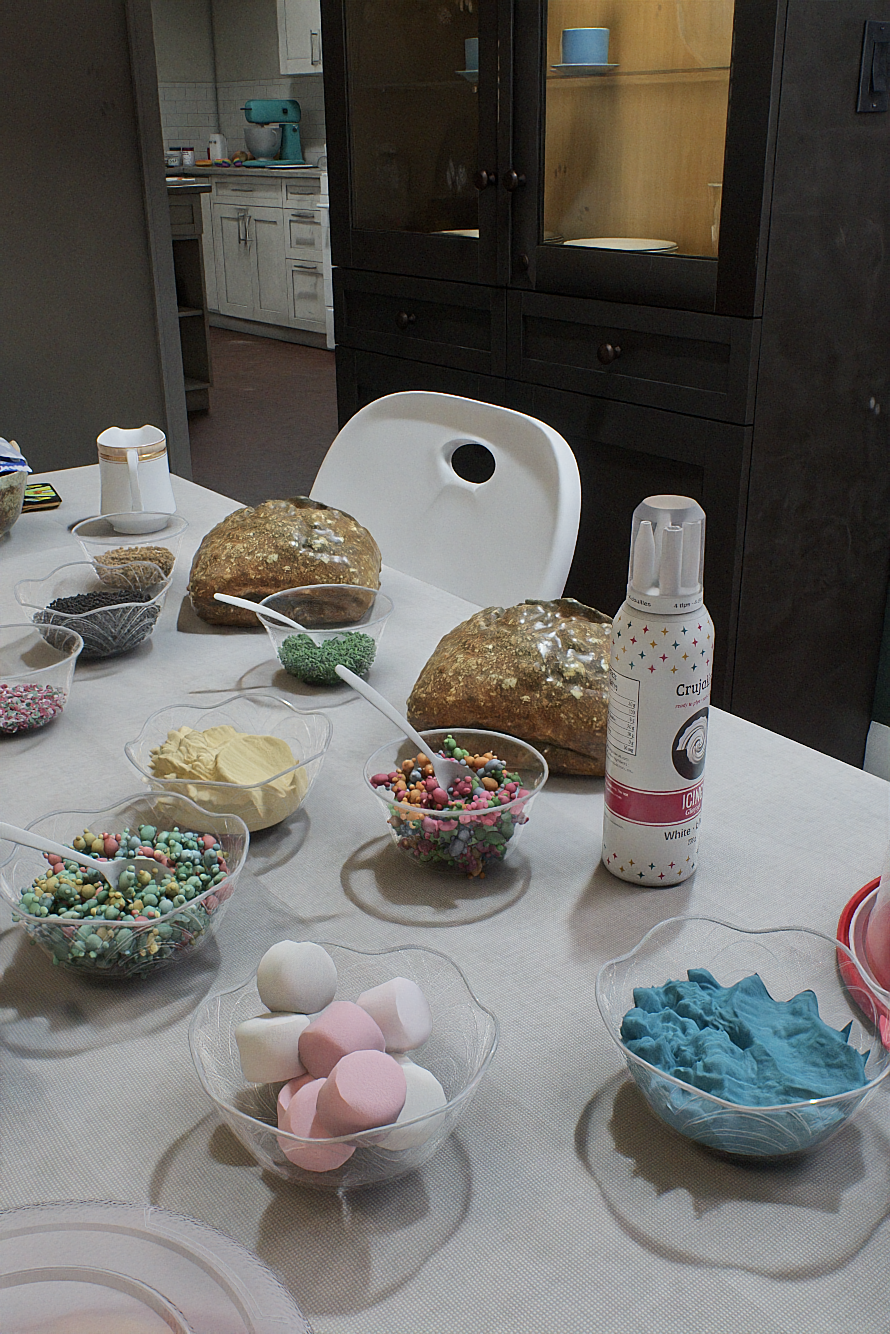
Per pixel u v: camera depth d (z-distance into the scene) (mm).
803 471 1975
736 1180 521
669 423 1967
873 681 2289
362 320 2522
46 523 1404
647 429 2005
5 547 1324
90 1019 620
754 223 1760
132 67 3257
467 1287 474
